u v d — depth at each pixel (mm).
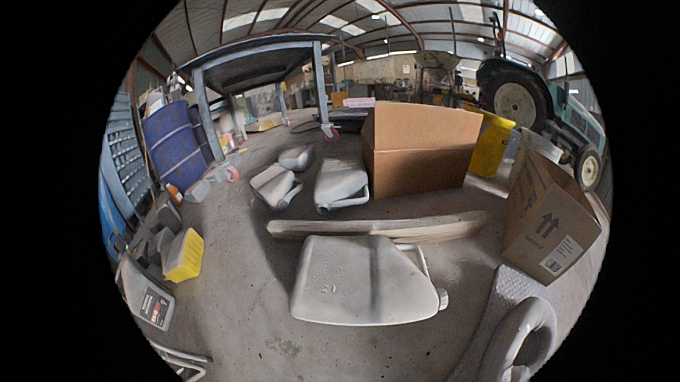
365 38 6499
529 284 152
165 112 341
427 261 352
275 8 2094
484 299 213
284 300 281
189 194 574
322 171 564
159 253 200
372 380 118
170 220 358
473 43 3478
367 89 6218
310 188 677
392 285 217
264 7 1713
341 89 7369
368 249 287
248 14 1550
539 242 165
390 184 543
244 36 2937
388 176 521
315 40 661
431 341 176
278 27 3876
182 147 618
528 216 211
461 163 521
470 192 566
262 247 415
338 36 6272
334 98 2579
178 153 587
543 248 151
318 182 502
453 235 378
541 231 161
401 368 135
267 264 365
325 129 1105
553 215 124
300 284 224
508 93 903
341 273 246
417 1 2109
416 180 547
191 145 728
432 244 394
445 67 1591
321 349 185
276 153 1144
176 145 550
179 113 498
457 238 393
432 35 4530
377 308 187
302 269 250
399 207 538
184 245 256
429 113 384
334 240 311
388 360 158
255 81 1360
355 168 561
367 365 152
